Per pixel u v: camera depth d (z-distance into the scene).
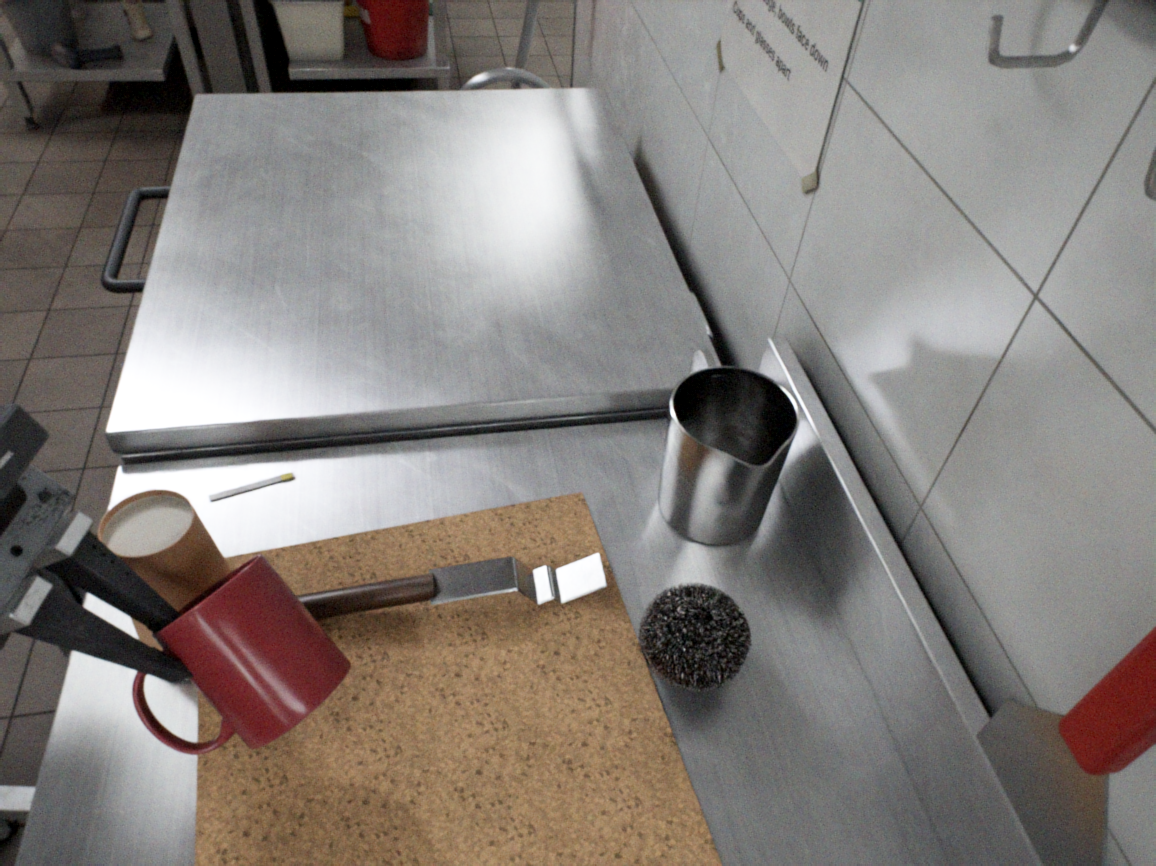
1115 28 0.448
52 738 0.625
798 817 0.617
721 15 0.988
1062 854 0.452
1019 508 0.554
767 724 0.664
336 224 1.047
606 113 1.294
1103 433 0.479
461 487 0.810
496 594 0.727
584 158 1.196
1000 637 0.585
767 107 0.878
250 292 0.945
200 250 0.993
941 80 0.595
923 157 0.623
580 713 0.658
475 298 0.963
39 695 1.567
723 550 0.778
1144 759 0.473
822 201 0.782
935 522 0.649
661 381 0.886
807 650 0.712
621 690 0.673
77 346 2.212
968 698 0.579
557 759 0.632
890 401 0.697
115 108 3.080
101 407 2.069
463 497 0.802
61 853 0.573
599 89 1.349
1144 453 0.453
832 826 0.614
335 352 0.886
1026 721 0.470
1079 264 0.485
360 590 0.690
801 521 0.794
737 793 0.626
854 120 0.714
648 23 1.280
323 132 1.200
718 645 0.635
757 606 0.738
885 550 0.661
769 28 0.857
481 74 1.593
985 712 0.573
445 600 0.692
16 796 1.312
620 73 1.472
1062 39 0.484
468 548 0.759
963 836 0.581
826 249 0.783
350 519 0.776
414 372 0.872
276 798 0.602
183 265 0.971
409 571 0.738
